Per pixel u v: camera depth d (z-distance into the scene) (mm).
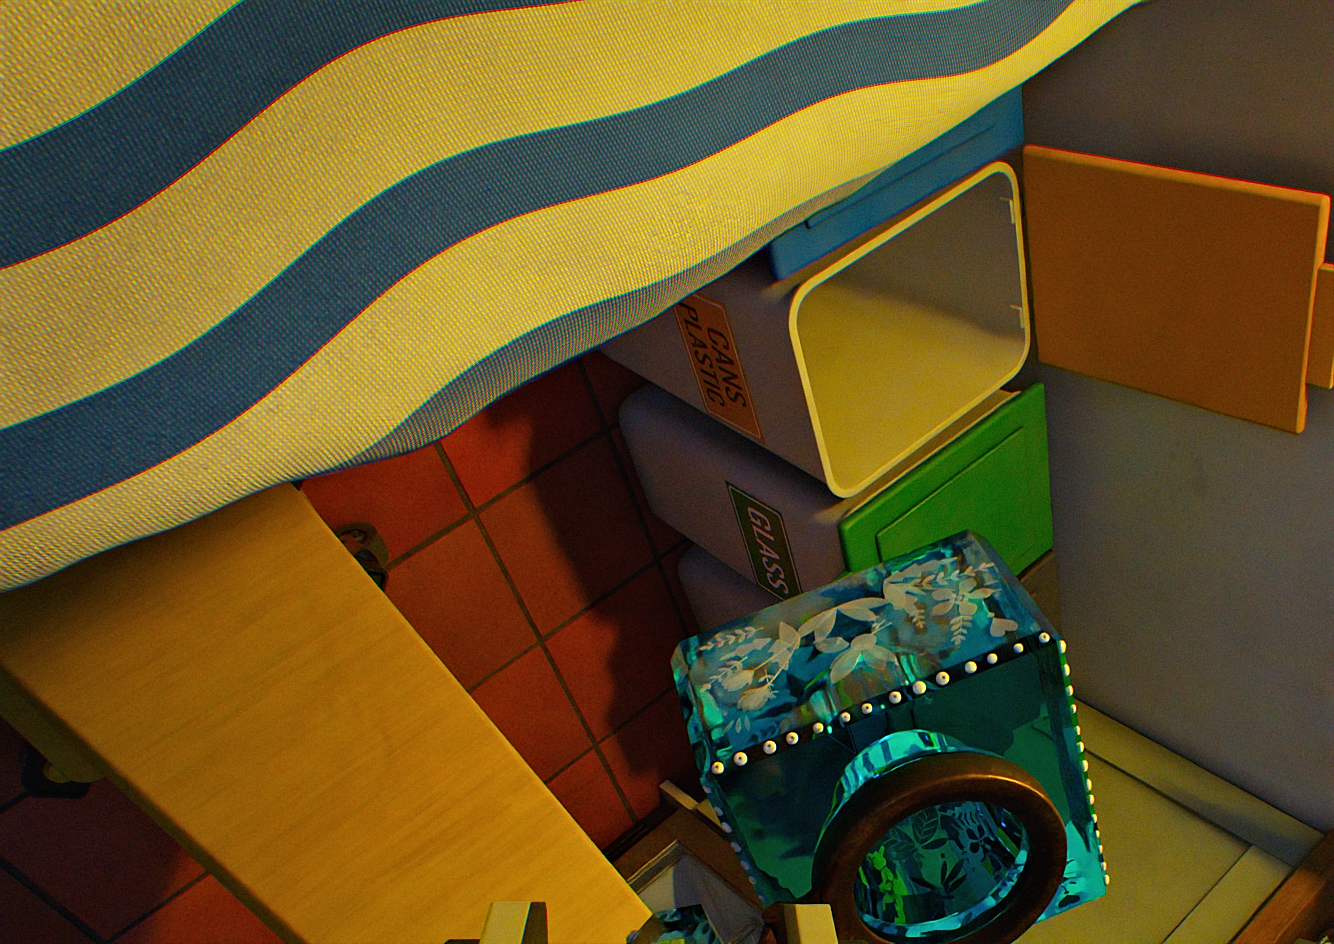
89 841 1223
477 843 627
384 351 363
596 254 397
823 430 1233
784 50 415
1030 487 1352
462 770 658
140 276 311
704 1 386
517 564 1437
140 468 329
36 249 293
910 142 476
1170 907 1509
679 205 410
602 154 385
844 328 1353
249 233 324
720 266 444
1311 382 1073
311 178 328
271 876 624
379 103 332
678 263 422
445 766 661
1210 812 1588
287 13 307
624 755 1718
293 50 312
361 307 353
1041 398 1288
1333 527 1211
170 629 745
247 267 327
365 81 327
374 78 328
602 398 1414
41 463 313
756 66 410
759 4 400
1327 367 1052
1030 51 494
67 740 1013
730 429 1335
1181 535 1380
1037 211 1138
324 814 646
